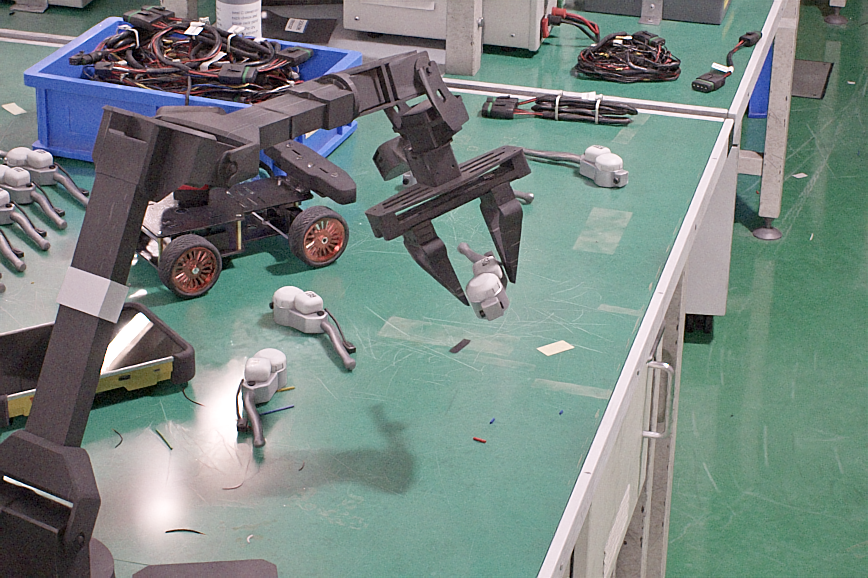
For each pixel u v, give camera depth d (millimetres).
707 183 2712
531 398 2206
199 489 2032
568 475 2073
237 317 2349
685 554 3459
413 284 2433
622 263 2497
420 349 2294
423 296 2407
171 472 2058
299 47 2724
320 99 1890
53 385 1725
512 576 1917
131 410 2161
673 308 3094
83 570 1736
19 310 2349
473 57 3014
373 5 3119
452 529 1983
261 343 2297
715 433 3806
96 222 1721
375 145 2791
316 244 2452
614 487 2668
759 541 3499
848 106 5236
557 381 2240
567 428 2154
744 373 4007
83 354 1714
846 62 5510
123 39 2735
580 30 3207
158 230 2400
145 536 1958
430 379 2236
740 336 4140
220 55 2689
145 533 1962
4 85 2943
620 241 2551
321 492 2033
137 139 1735
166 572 1807
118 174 1715
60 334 1727
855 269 4420
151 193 1717
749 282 4352
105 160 1722
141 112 2663
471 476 2067
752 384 3970
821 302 4280
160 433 2118
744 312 4231
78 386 1713
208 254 2378
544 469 2082
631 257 2512
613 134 2847
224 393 2198
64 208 2590
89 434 2117
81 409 1721
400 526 1985
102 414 2153
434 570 1922
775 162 4470
